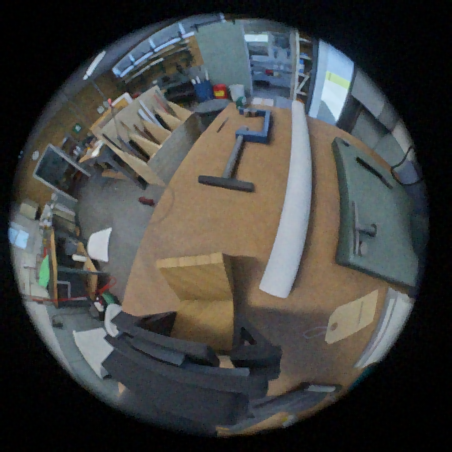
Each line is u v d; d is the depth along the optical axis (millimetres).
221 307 105
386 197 80
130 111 763
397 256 52
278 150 176
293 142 125
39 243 643
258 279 131
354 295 89
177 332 86
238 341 62
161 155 1121
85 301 848
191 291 111
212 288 106
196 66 1338
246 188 154
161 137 1204
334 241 120
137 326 58
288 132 186
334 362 55
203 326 90
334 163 149
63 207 1712
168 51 798
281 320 109
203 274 98
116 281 1221
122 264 1269
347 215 106
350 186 106
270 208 151
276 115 210
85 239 1575
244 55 886
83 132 1627
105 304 897
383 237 73
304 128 121
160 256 162
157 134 1160
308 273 119
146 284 154
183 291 112
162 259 101
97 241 1332
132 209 1480
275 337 103
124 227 1425
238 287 132
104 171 1774
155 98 909
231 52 864
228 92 1967
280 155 172
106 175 1671
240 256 142
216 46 737
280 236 97
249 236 147
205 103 1000
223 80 1651
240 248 145
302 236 89
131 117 820
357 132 295
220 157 192
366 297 78
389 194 78
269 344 53
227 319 93
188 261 96
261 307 120
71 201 2154
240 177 173
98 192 1971
